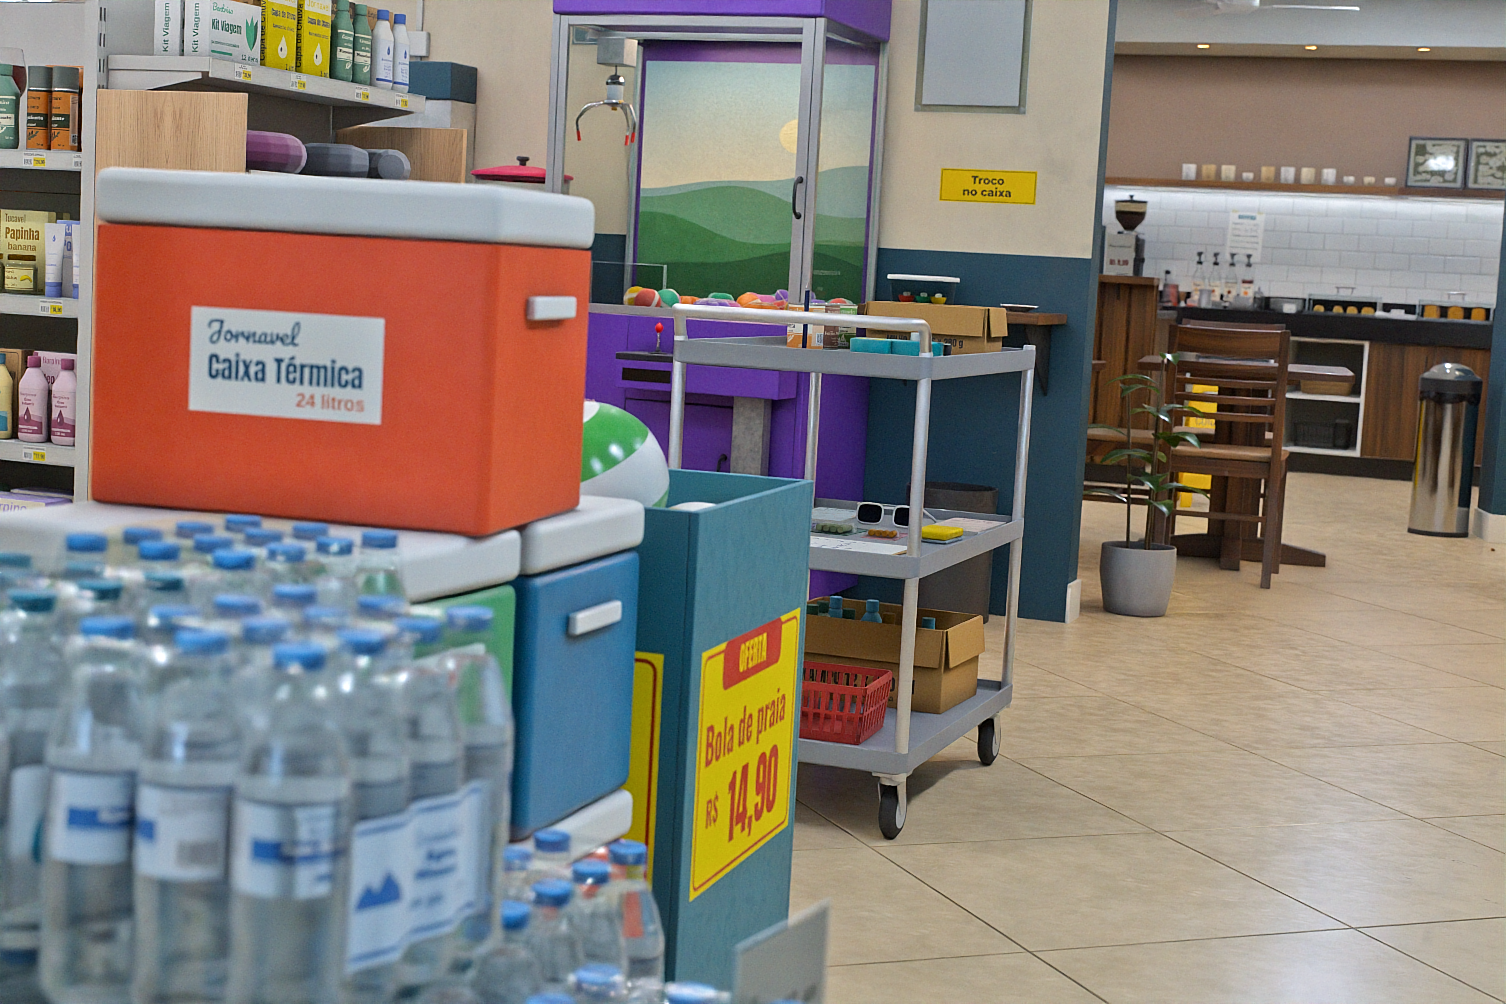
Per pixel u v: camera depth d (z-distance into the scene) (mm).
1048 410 6516
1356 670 5994
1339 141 12913
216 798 1209
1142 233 13072
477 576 2059
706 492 2968
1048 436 6522
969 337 4365
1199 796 4404
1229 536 8241
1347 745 4985
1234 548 8107
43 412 4456
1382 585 7805
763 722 2797
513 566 2123
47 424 4470
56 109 4468
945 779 4430
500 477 2068
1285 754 4850
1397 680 5872
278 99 4865
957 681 4423
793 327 4356
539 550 2179
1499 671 6107
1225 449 7757
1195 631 6522
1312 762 4783
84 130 4287
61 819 1231
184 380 2101
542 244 2142
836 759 3906
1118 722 5104
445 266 2026
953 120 6552
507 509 2094
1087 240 6435
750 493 2949
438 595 2004
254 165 4351
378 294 2044
